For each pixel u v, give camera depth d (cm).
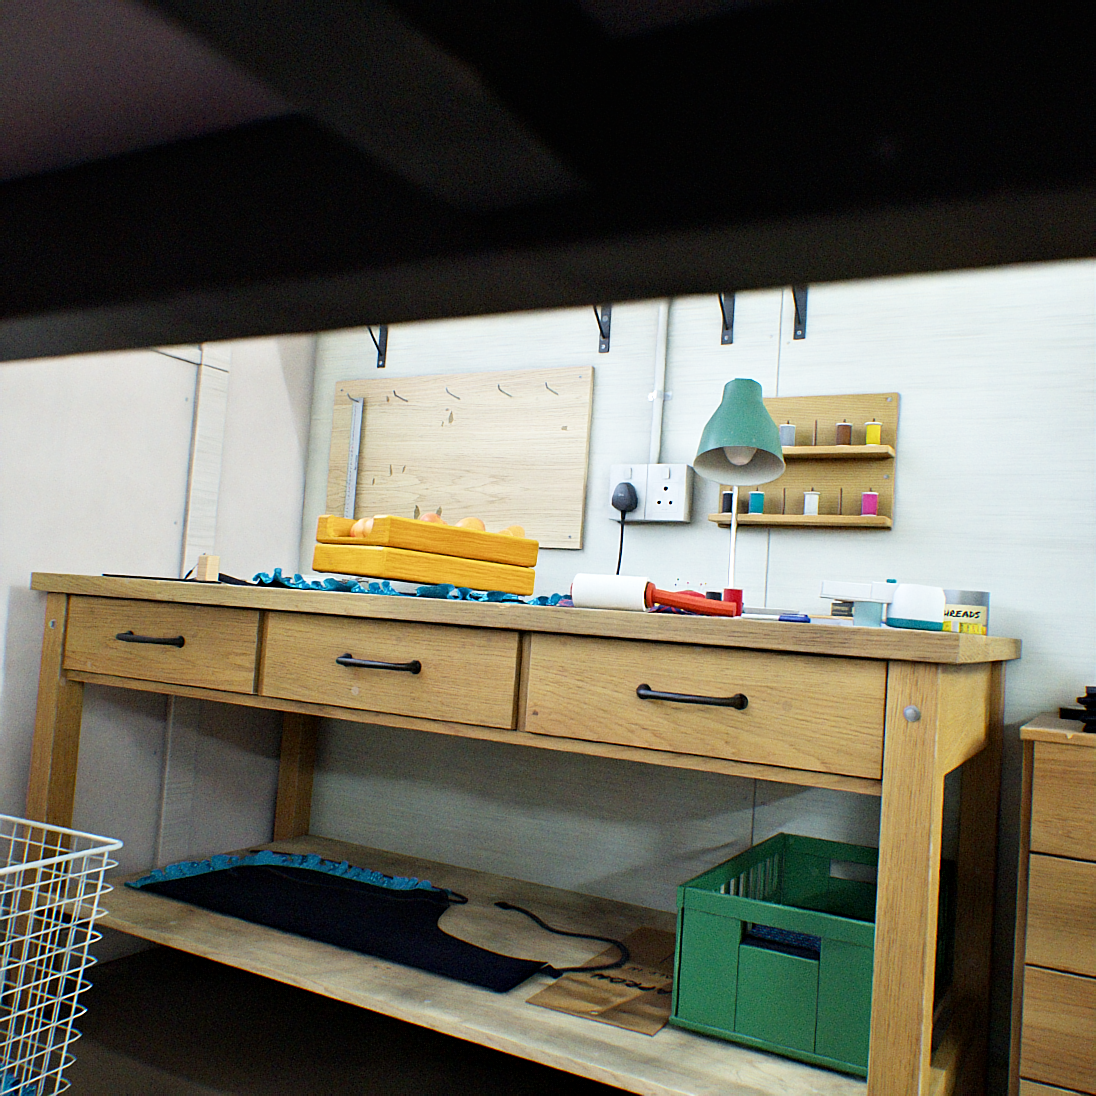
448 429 243.6
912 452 193.5
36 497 200.9
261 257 19.0
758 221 14.4
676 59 15.2
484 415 239.0
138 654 181.5
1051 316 183.8
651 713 133.8
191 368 232.9
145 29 16.5
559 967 168.6
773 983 139.5
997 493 185.7
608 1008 151.6
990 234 14.1
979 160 13.0
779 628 123.8
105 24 16.4
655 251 15.7
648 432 220.2
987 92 13.0
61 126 20.3
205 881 202.3
